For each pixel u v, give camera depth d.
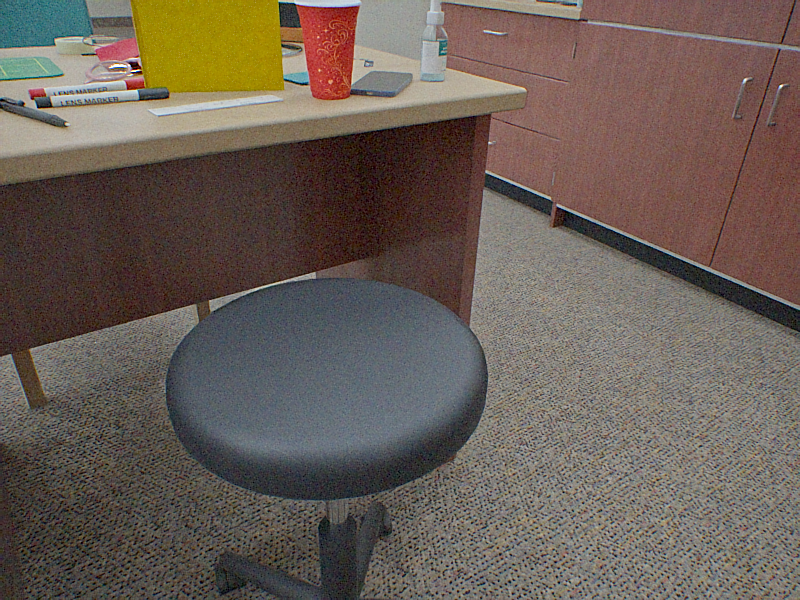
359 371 0.587
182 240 1.061
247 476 0.504
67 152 0.561
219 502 1.145
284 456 0.494
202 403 0.540
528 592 1.002
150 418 1.340
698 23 1.657
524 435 1.327
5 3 1.397
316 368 0.589
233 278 1.152
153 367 1.500
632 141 1.924
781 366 1.581
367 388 0.565
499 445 1.298
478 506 1.154
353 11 0.704
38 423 1.316
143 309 1.075
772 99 1.556
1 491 1.075
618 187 2.014
